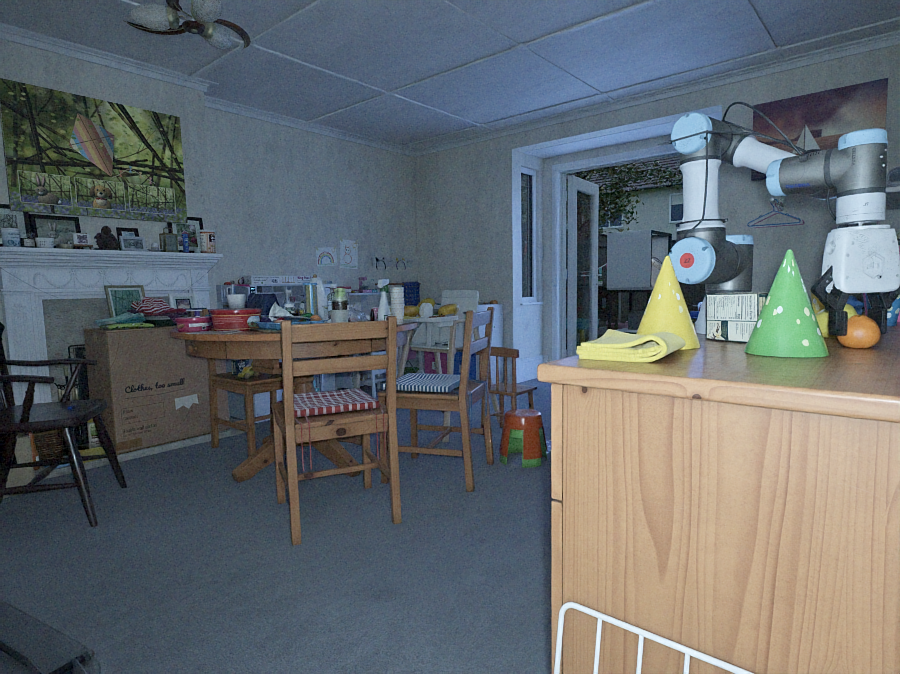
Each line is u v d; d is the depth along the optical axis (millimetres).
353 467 2328
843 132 3394
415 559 1899
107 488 2640
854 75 3366
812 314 792
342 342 2476
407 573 1807
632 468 701
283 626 1535
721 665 644
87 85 3258
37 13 2798
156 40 3124
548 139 4762
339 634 1495
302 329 1963
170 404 3256
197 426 3391
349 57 3402
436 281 5762
